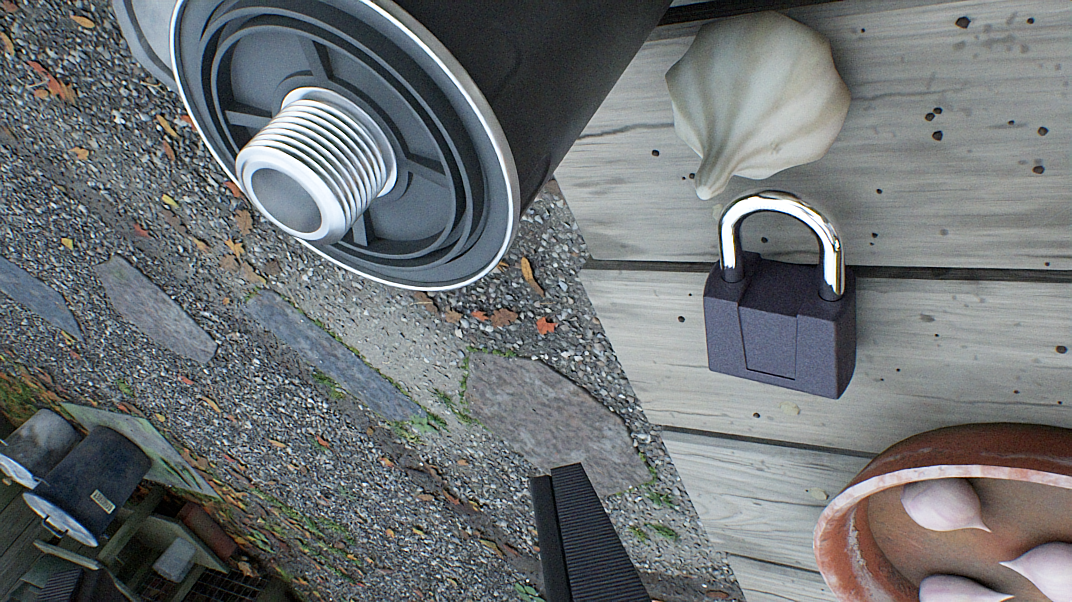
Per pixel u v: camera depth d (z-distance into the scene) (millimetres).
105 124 2112
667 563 2394
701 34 256
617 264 379
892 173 283
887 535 405
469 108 167
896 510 390
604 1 197
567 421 2122
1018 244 281
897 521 395
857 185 292
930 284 309
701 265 359
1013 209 273
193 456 3541
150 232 2405
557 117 189
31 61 2075
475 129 171
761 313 316
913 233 295
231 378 2856
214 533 4048
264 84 191
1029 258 282
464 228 187
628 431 2043
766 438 406
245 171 180
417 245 203
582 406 2048
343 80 179
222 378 2878
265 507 3604
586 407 2043
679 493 2128
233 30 184
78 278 2834
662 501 2200
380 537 3259
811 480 413
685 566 2377
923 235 294
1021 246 281
